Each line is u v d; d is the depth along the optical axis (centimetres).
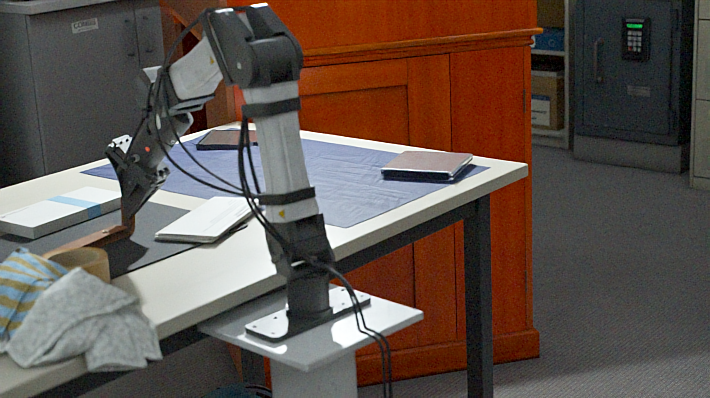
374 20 288.3
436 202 212.6
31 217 207.4
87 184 235.9
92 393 316.9
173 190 228.1
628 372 312.9
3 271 163.3
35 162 412.8
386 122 297.3
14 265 165.1
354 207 211.7
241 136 170.4
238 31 168.6
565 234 422.1
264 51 167.7
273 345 167.4
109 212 215.4
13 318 158.5
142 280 181.5
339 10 285.3
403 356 313.2
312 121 292.2
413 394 306.9
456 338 317.5
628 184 477.2
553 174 496.5
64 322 155.0
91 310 158.1
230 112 285.2
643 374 311.3
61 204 214.2
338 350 164.8
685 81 479.6
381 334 167.4
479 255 235.2
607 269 386.6
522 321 321.4
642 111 489.1
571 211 447.2
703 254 395.5
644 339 332.5
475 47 296.6
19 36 400.3
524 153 308.5
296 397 174.0
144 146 195.8
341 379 174.5
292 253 171.0
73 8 407.9
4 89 413.7
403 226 205.4
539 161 517.1
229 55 169.9
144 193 197.7
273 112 168.6
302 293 172.4
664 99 481.5
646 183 477.3
